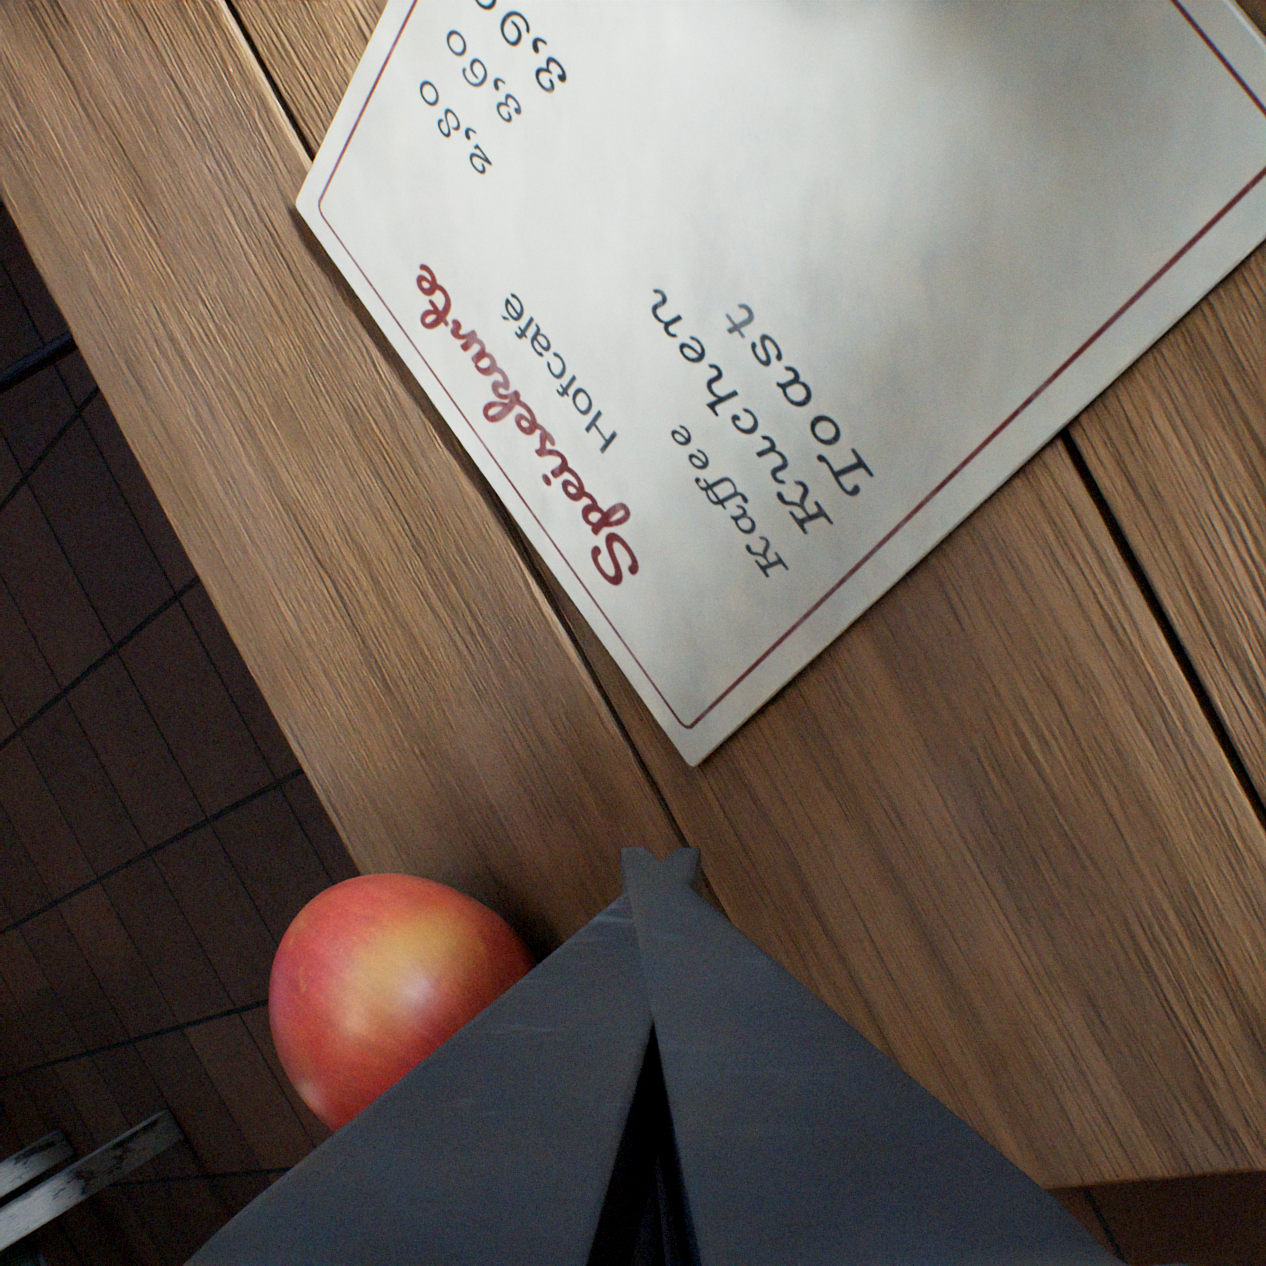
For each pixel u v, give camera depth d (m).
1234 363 0.300
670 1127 0.114
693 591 0.414
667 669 0.431
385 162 0.430
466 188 0.413
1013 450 0.337
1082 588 0.341
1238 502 0.310
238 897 2.659
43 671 2.842
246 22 0.450
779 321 0.364
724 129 0.354
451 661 0.497
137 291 0.537
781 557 0.390
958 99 0.314
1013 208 0.316
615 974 0.128
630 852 0.146
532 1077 0.116
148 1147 3.197
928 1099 0.112
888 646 0.382
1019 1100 0.408
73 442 2.462
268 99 0.456
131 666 2.605
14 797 3.156
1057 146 0.305
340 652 0.536
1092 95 0.296
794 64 0.336
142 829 2.809
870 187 0.335
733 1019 0.122
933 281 0.334
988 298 0.327
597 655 0.451
